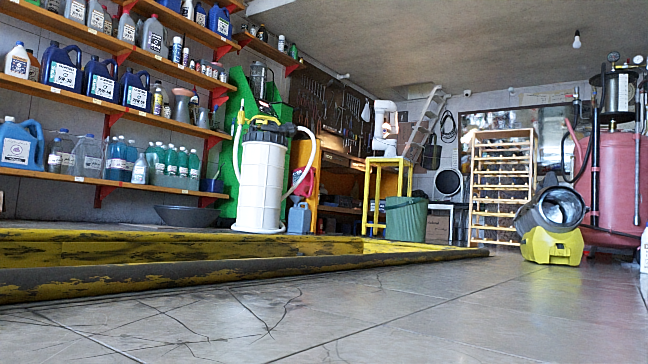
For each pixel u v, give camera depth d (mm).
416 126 5654
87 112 2845
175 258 1555
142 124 3173
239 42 3939
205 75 3333
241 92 3723
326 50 4693
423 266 1383
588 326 608
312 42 4509
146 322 457
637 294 1044
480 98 5699
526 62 4619
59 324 430
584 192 2421
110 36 2710
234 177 3614
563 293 958
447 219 5302
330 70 5223
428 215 5494
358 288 809
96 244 1320
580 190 2453
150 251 1472
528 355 438
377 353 407
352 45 4510
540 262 1910
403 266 1327
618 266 2224
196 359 354
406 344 446
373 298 711
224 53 3652
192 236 1628
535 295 892
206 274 702
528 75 4988
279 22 4104
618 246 2320
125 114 3023
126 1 2982
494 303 750
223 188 3681
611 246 2343
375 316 573
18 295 483
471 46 4322
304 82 4721
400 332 495
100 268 568
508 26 3851
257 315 527
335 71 5312
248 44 4002
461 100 5851
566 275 1435
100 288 560
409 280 986
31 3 2351
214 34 3403
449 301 735
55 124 2685
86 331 409
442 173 5713
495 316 632
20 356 332
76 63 2597
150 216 3233
